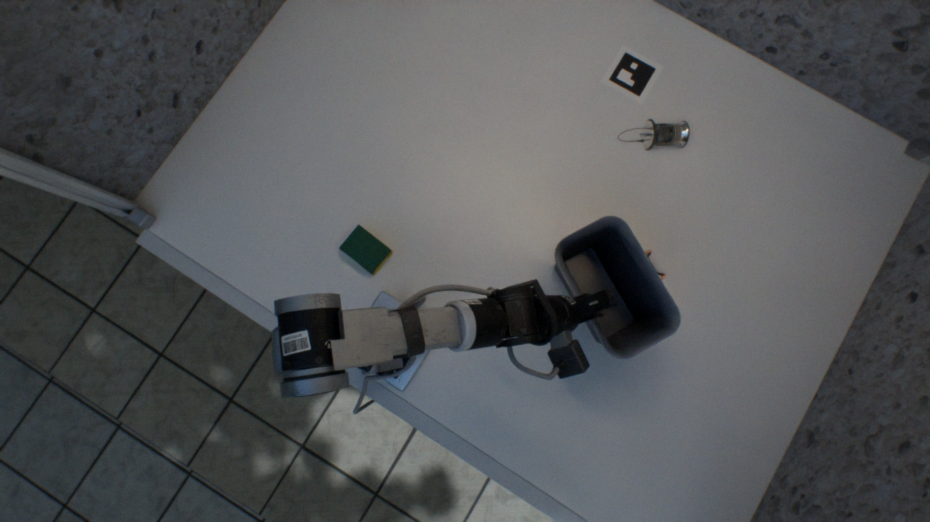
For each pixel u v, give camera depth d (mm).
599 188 932
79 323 1768
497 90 963
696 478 853
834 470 744
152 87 828
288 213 926
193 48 858
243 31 938
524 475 854
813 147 944
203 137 949
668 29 982
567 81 965
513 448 861
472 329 531
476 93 962
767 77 966
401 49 976
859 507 672
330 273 909
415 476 1688
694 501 847
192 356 1750
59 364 1747
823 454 781
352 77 967
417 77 967
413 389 877
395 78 967
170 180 936
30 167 687
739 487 851
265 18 971
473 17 986
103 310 1775
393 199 930
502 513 1669
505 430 866
